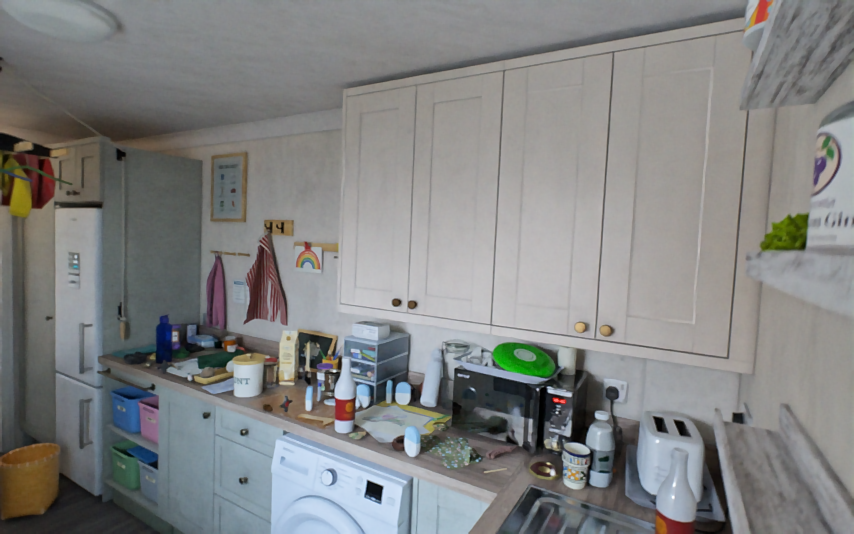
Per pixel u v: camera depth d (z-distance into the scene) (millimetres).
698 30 1237
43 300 2901
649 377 1563
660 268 1304
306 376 2178
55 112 2574
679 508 979
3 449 3089
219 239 2898
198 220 2972
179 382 2113
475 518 1341
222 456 1973
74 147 2603
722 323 1226
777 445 774
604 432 1335
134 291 2652
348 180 1890
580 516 1200
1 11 1375
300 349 2460
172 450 2174
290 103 2210
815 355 687
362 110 1842
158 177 2729
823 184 343
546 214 1470
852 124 322
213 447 1998
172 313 2860
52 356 2835
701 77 1239
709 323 1242
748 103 808
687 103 1258
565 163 1434
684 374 1508
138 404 2360
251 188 2724
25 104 2429
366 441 1579
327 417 1773
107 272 2521
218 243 2904
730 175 1208
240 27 1417
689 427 1356
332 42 1498
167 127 2834
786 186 973
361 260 1871
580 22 1296
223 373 2263
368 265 1853
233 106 2304
